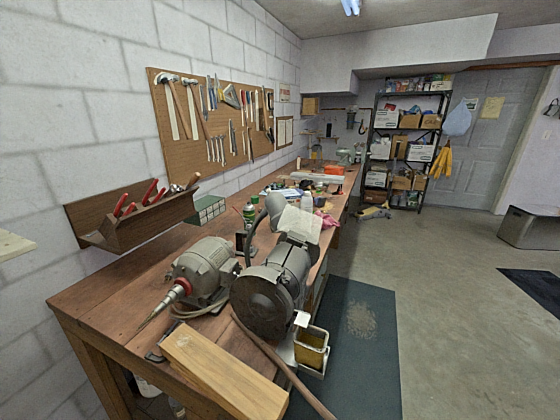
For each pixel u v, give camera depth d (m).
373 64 2.559
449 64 2.434
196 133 1.389
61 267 0.881
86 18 0.836
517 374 1.412
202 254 0.760
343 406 1.262
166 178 1.267
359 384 1.362
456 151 3.535
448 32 2.222
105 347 0.746
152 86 1.090
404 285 2.134
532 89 2.974
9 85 0.690
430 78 3.054
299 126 3.196
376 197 3.774
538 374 1.410
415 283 2.157
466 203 3.725
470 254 2.573
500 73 3.041
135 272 0.981
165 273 0.972
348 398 1.297
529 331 1.682
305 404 1.273
